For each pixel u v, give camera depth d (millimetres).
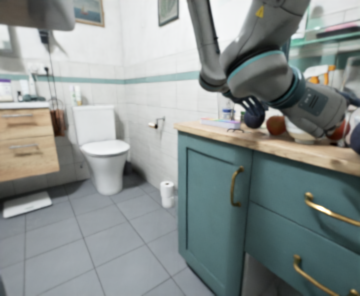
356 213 426
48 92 1865
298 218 529
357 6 640
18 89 1734
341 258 462
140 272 1085
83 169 2199
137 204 1741
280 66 242
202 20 492
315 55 755
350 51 673
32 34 1719
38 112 1500
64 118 1987
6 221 1498
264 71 240
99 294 965
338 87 714
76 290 984
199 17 492
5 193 1835
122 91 2271
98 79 2096
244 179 652
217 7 1092
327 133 362
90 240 1314
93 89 2088
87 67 2012
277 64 240
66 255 1193
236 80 259
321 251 495
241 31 252
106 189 1855
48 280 1034
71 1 354
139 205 1726
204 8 487
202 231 900
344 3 672
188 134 855
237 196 688
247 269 737
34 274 1067
